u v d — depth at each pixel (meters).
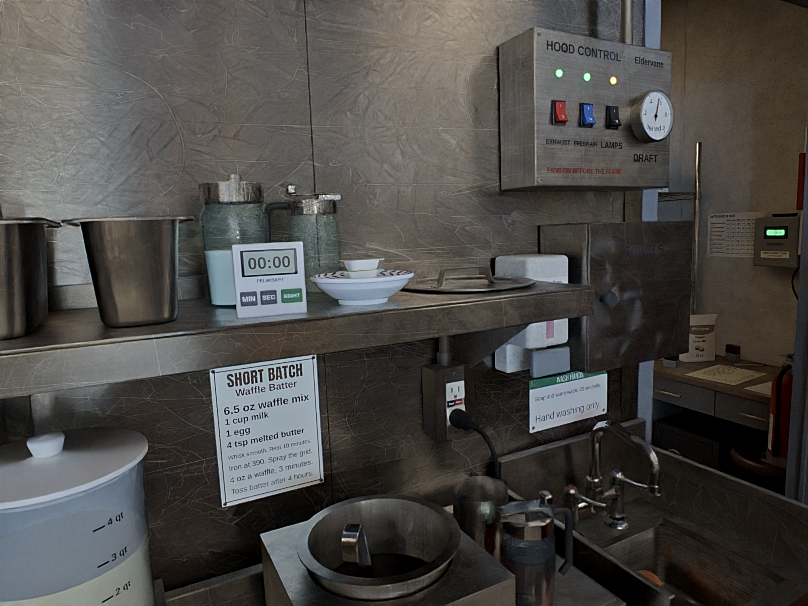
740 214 2.606
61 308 0.643
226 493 0.757
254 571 0.743
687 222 0.977
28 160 0.616
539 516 0.652
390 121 0.819
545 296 0.655
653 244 0.941
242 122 0.721
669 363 2.546
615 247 0.898
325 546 0.674
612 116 0.898
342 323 0.537
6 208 0.612
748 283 2.606
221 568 0.770
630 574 0.710
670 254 0.964
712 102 2.675
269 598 0.666
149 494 0.715
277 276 0.531
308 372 0.795
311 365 0.796
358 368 0.838
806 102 2.306
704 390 2.318
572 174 0.879
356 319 0.543
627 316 0.929
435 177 0.865
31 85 0.610
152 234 0.487
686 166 2.835
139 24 0.653
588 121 0.867
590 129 0.887
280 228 0.759
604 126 0.901
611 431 0.951
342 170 0.793
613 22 1.006
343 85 0.780
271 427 0.778
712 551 0.970
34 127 0.616
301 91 0.753
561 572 0.684
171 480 0.726
